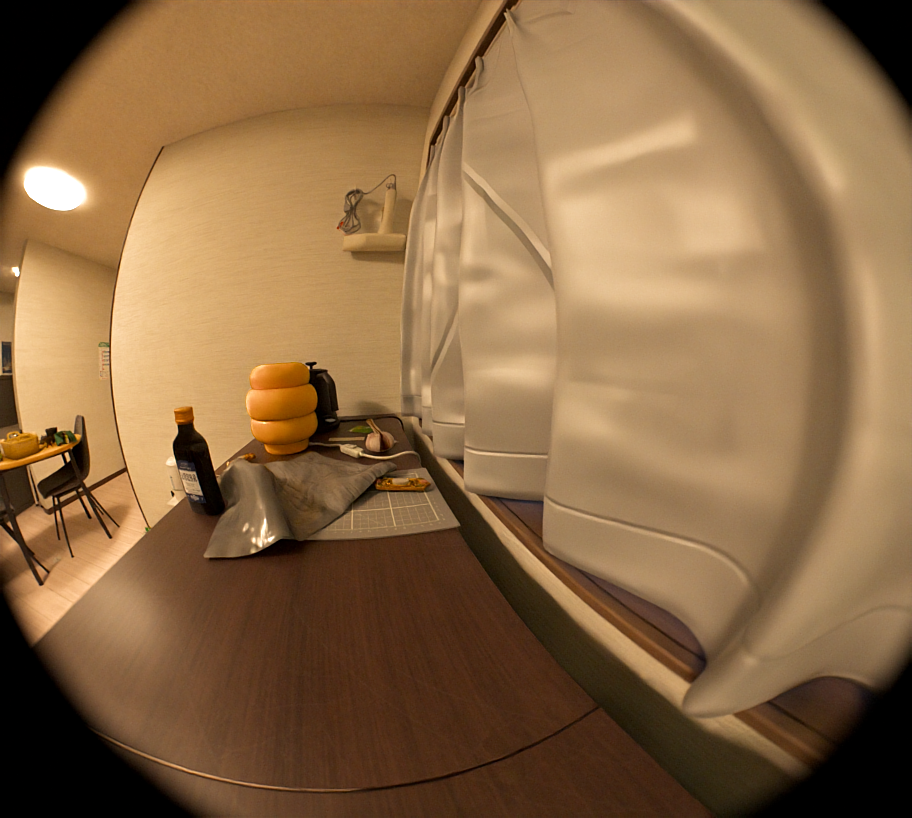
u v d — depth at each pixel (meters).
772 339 0.059
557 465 0.168
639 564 0.116
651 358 0.117
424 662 0.090
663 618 0.086
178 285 0.458
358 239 0.713
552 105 0.122
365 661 0.082
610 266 0.130
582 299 0.148
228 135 0.363
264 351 0.682
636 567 0.117
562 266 0.157
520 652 0.100
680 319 0.100
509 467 0.270
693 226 0.083
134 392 0.372
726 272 0.074
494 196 0.243
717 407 0.089
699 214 0.078
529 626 0.223
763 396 0.066
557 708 0.050
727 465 0.082
